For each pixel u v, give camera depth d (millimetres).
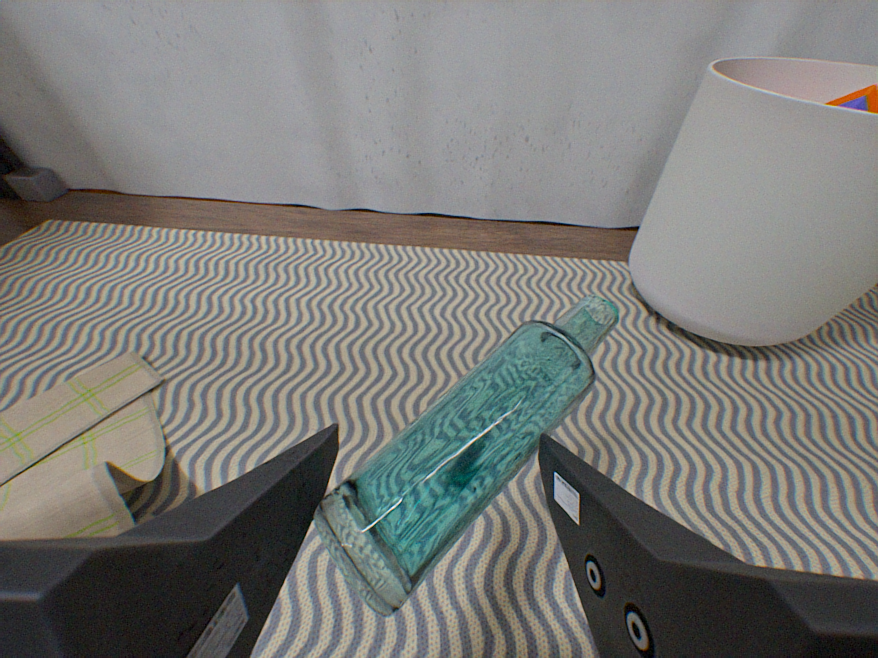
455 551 231
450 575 222
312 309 383
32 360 324
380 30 384
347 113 451
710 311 317
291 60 407
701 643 55
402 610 209
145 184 536
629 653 71
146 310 373
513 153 467
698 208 288
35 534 153
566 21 371
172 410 294
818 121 213
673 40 373
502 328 373
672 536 70
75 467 257
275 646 196
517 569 225
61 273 410
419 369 332
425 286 417
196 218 506
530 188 500
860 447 293
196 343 345
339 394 310
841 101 299
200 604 63
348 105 444
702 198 283
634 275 381
